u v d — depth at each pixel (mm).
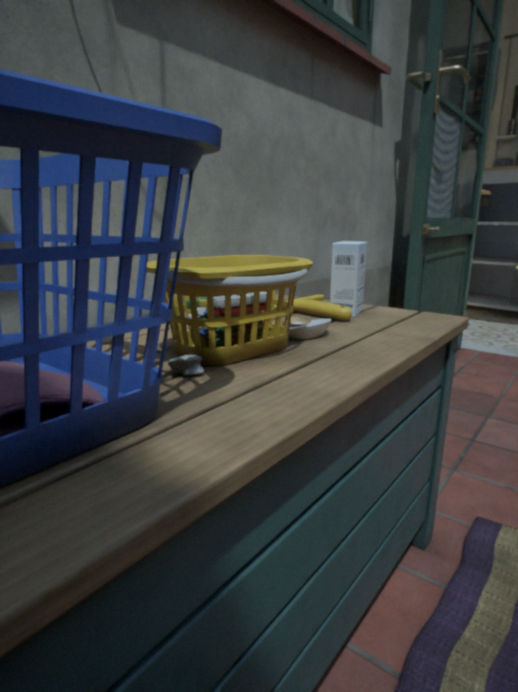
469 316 2924
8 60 540
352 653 645
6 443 259
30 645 214
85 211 251
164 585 283
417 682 595
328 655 544
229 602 347
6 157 557
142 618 272
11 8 532
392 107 1394
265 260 597
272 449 324
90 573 213
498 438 1285
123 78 664
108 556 220
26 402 261
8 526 235
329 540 483
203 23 762
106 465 294
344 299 743
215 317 512
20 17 542
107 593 247
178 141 281
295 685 479
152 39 690
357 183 1298
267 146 952
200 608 326
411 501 726
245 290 475
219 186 860
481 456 1187
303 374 469
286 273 507
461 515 949
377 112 1321
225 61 816
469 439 1280
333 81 1108
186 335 489
